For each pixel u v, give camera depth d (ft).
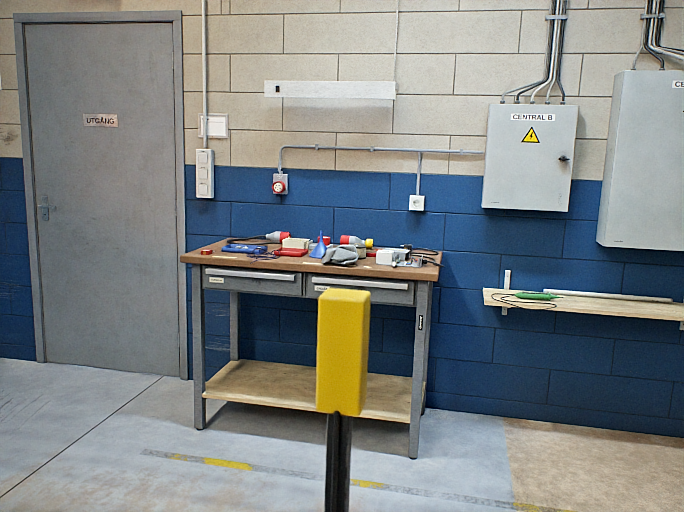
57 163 11.452
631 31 8.982
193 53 10.489
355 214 10.389
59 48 11.014
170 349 11.660
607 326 9.828
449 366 10.521
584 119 9.339
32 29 11.061
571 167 9.059
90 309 11.884
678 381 9.747
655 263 9.498
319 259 9.017
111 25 10.719
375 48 9.816
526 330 10.128
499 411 10.476
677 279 9.470
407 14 9.616
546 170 9.143
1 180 11.790
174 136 10.845
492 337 10.266
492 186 9.355
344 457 3.372
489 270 10.072
